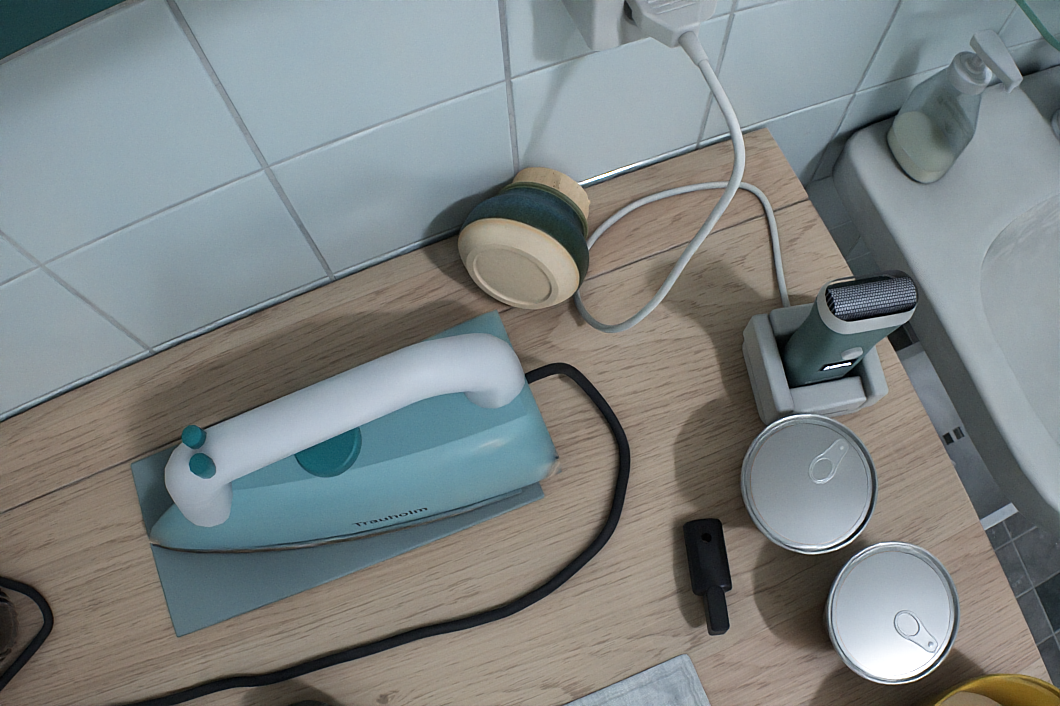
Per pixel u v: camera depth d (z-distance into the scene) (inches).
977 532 20.94
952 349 25.01
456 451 18.64
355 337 22.71
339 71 15.82
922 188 26.50
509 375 17.75
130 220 17.09
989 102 27.74
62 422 21.92
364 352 22.57
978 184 26.60
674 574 20.70
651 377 22.34
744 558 20.81
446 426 18.68
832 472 19.23
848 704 19.60
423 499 19.28
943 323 25.09
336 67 15.68
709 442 21.78
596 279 23.24
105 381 22.31
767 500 19.06
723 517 21.15
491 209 20.26
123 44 12.69
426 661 20.01
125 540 20.88
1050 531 24.46
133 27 12.47
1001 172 26.77
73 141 14.14
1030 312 30.95
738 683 19.82
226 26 13.44
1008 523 55.94
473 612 20.41
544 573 20.72
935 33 23.43
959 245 25.83
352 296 23.10
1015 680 17.48
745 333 21.85
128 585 20.50
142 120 14.56
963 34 24.10
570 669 19.96
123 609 20.29
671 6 14.71
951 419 54.95
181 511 17.82
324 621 20.30
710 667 19.96
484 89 18.37
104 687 19.61
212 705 19.56
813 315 17.88
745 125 24.71
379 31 15.24
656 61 19.85
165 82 13.97
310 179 18.75
